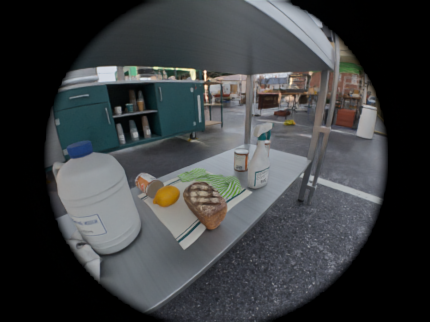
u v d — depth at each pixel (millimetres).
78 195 278
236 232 433
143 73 2032
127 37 272
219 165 855
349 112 3183
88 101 1343
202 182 507
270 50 428
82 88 1268
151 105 1997
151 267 336
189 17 223
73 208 284
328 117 748
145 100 2106
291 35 297
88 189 288
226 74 9939
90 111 1381
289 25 270
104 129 1521
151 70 2089
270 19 230
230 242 403
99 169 310
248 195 593
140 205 553
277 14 233
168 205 524
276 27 262
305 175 927
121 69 1493
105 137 1549
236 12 211
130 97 1906
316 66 624
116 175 346
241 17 228
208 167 836
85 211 293
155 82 1796
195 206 435
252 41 353
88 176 290
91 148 329
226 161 903
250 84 1019
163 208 536
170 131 2094
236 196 589
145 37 289
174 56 473
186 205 549
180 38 319
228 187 605
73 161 299
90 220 304
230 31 291
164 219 486
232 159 928
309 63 576
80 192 280
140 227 441
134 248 383
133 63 507
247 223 463
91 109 1383
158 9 184
